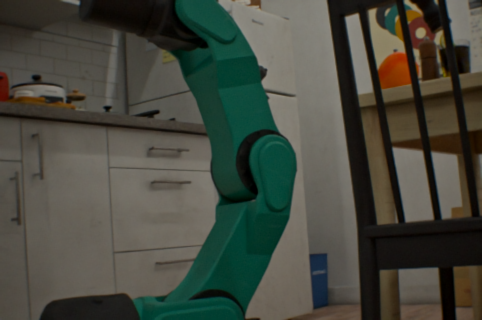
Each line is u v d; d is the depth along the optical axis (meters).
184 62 1.528
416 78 1.081
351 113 1.144
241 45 1.437
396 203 1.126
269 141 1.430
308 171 4.181
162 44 1.454
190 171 2.842
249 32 3.207
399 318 1.513
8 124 2.179
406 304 3.721
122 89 3.410
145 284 2.572
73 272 2.317
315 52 4.176
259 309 3.031
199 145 2.904
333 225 4.062
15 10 2.732
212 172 1.514
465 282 3.415
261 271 1.428
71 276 2.308
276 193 1.413
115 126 2.564
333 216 4.064
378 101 1.120
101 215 2.445
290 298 3.224
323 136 4.124
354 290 3.945
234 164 1.430
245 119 1.451
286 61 3.425
